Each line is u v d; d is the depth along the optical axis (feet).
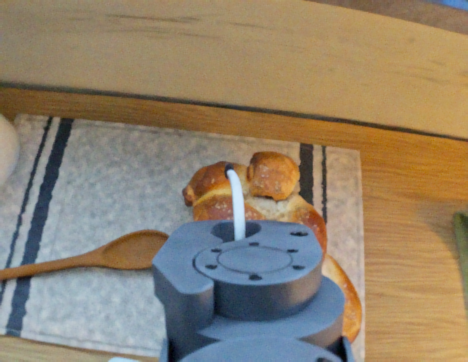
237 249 0.430
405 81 1.170
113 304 1.027
